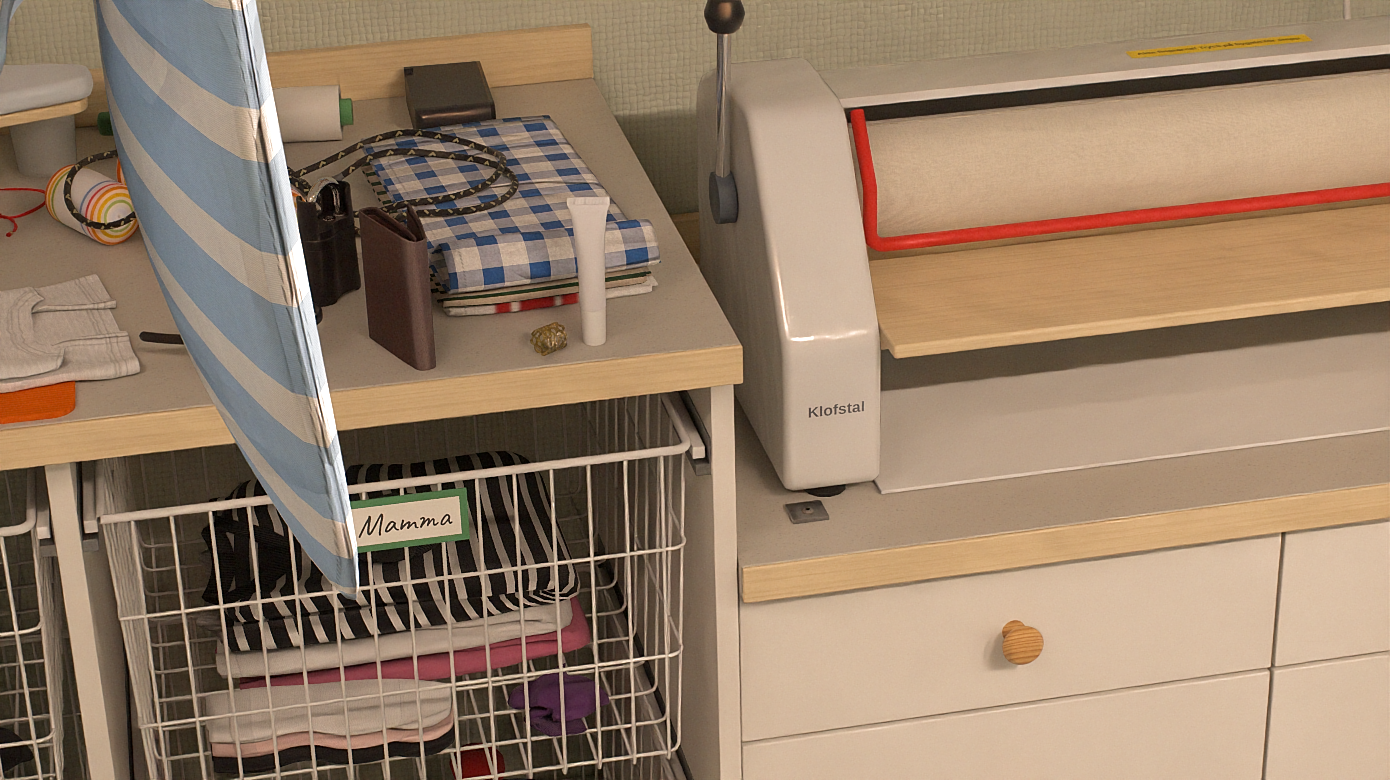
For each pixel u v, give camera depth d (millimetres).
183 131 366
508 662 2308
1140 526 2143
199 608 2023
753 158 2132
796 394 2123
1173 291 2167
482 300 2013
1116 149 2232
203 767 2089
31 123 2416
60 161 2353
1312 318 2431
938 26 2583
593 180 2182
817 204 2128
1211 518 2154
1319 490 2173
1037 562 2137
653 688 2270
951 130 2219
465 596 2292
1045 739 2246
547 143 2259
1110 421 2277
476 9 2479
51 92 2181
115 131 432
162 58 365
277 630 2257
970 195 2215
